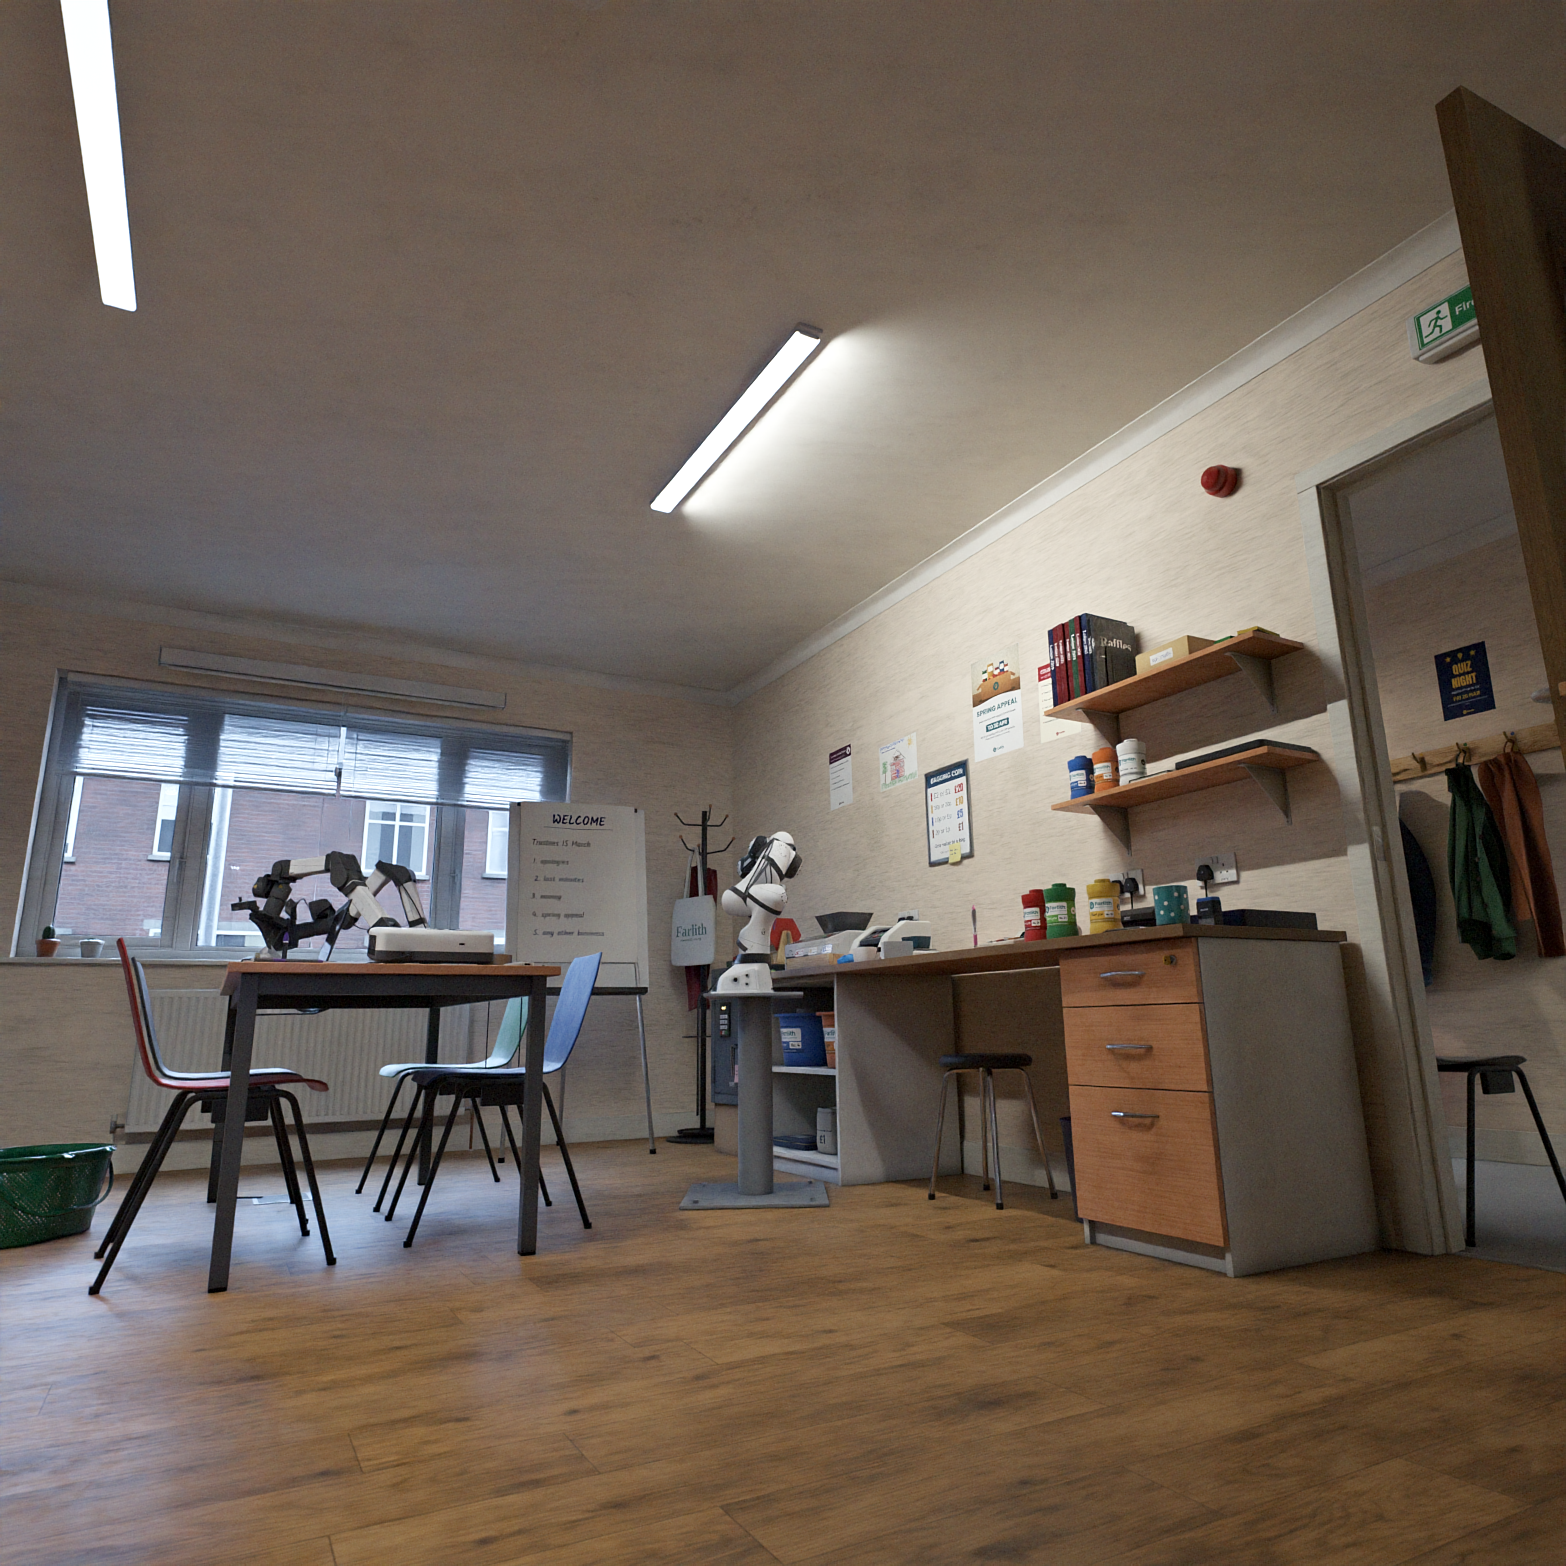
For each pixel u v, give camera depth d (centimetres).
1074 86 227.9
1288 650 297.7
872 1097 387.3
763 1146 352.1
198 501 397.6
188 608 496.3
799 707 561.8
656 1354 183.1
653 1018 572.4
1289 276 287.3
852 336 309.1
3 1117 428.9
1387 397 281.9
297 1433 149.5
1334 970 270.6
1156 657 319.6
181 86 224.2
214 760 497.6
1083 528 381.3
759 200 257.8
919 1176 389.8
